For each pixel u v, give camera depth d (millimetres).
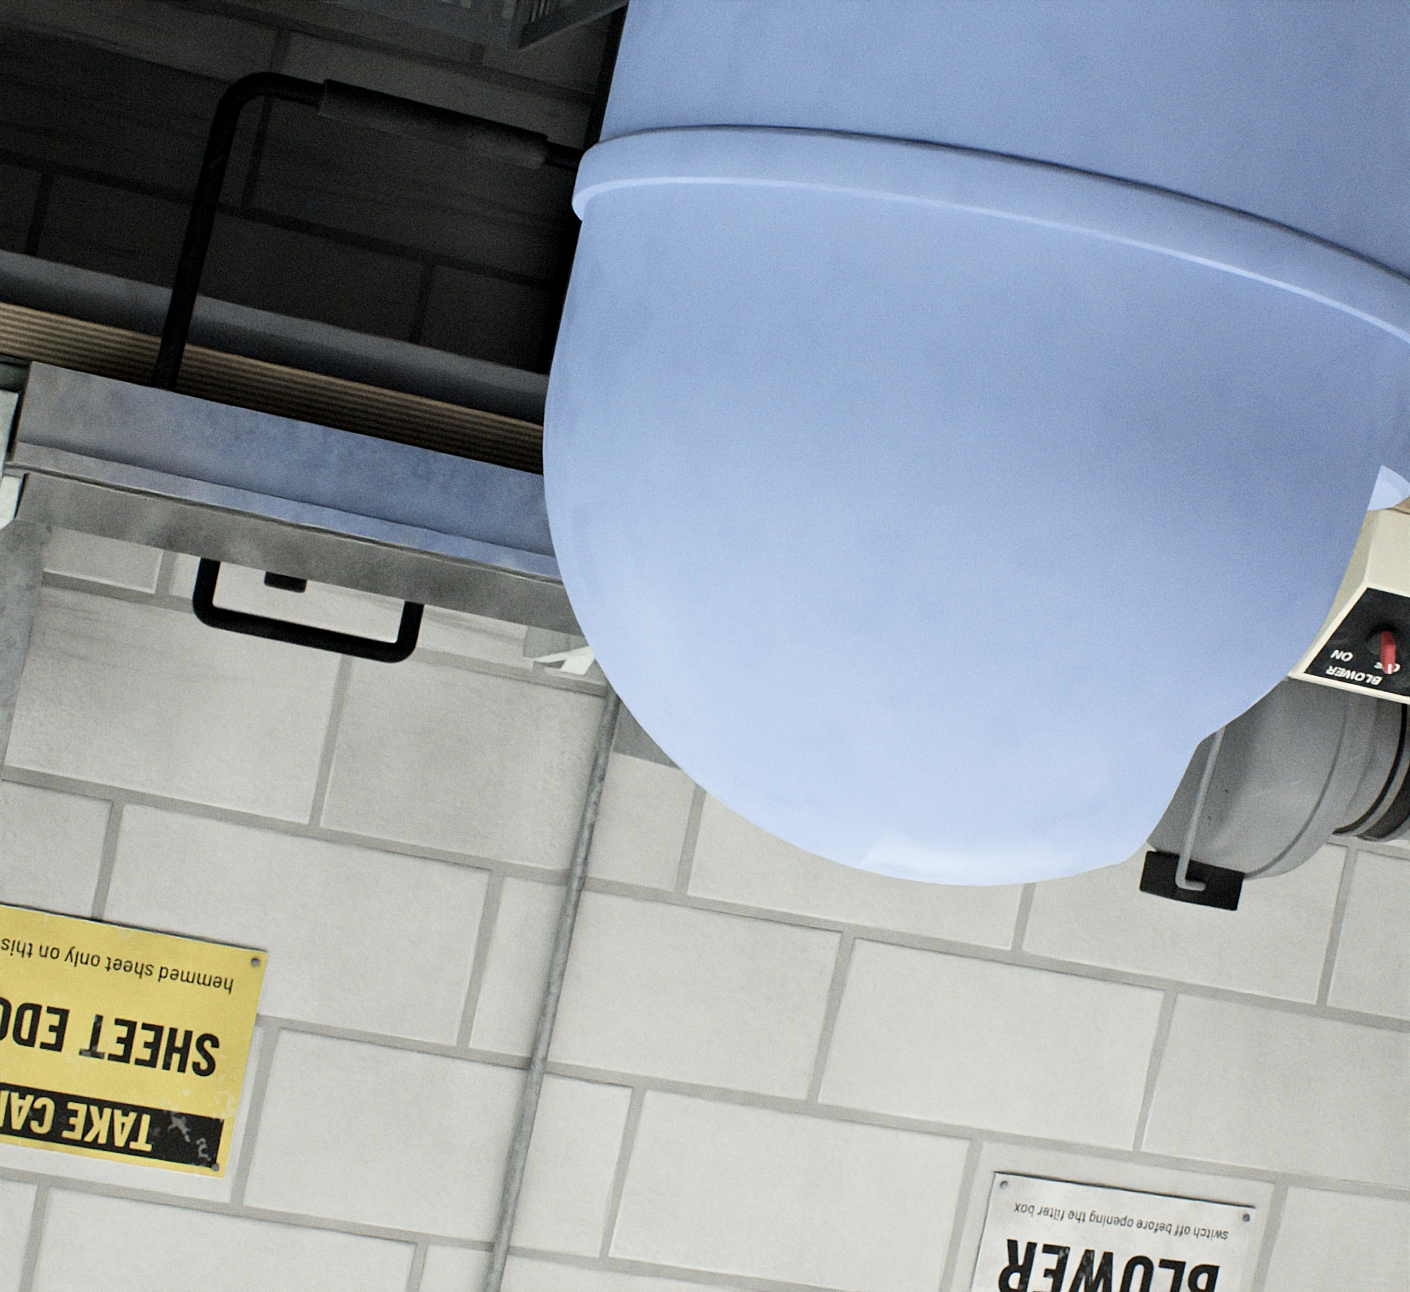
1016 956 3260
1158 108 1338
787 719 1412
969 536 1340
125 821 2938
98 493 2132
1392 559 2603
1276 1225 3385
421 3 2758
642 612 1441
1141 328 1338
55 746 2912
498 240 3032
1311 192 1367
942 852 1464
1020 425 1333
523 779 3068
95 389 2100
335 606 2995
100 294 2201
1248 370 1357
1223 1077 3350
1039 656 1360
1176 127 1340
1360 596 2608
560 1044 3095
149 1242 2962
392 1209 3043
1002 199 1329
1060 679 1367
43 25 2872
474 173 3021
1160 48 1338
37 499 2130
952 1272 3254
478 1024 3065
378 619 3010
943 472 1337
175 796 2953
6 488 2127
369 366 2270
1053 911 3270
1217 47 1343
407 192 3000
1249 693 1412
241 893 2979
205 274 2937
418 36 2995
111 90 2897
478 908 3058
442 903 3046
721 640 1407
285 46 2953
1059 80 1336
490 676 3052
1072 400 1334
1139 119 1337
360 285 2989
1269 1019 3366
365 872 3019
